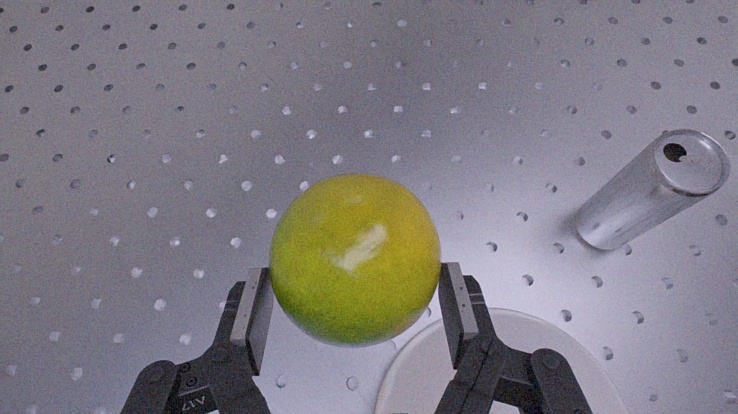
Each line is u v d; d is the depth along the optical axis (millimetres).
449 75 557
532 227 474
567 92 538
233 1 626
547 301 443
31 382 438
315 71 570
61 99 574
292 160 521
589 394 384
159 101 565
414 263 152
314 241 148
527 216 479
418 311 161
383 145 523
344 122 538
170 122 551
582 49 562
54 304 468
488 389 127
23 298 472
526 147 512
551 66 554
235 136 538
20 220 509
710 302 435
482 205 487
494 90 545
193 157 530
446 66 563
